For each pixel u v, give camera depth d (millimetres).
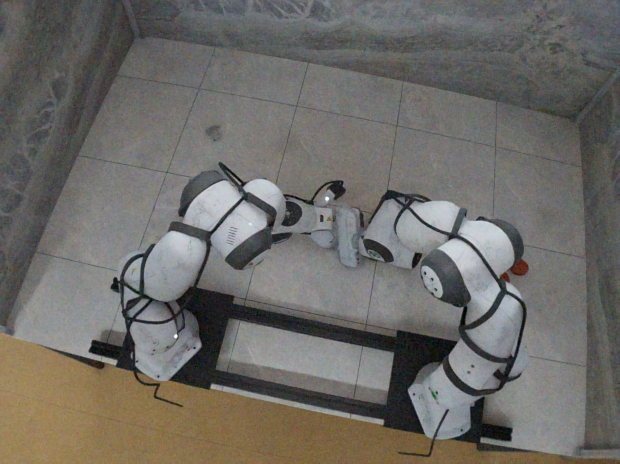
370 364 1479
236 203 939
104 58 1751
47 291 1521
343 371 1467
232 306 1491
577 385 1473
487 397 1451
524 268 1592
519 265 1597
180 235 928
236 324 1510
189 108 1823
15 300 1503
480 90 1869
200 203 940
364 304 1553
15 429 2080
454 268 877
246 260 938
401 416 1377
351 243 1446
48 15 1357
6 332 1444
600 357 1430
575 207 1729
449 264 880
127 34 1882
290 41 1846
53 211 1633
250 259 940
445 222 951
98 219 1628
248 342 1490
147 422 2131
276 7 1703
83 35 1573
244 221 941
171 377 1393
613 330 1392
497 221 940
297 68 1921
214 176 959
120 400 2162
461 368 1028
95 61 1693
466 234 926
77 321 1488
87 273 1552
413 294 1573
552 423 1424
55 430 2091
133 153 1736
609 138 1621
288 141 1782
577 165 1804
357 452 2122
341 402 1399
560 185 1763
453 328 1533
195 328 1421
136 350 1356
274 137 1786
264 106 1840
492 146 1816
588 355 1501
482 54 1701
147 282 996
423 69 1837
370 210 1685
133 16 1857
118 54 1851
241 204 961
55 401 2142
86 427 2106
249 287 1559
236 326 1507
